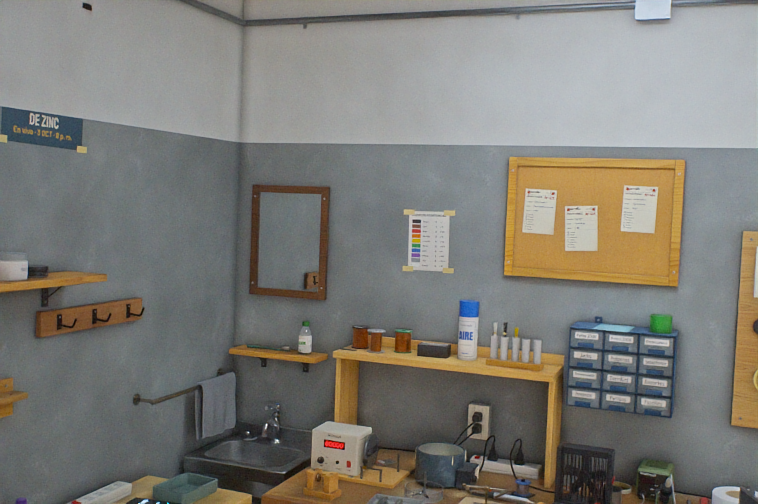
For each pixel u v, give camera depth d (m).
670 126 2.695
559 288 2.844
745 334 2.619
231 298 3.280
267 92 3.221
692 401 2.702
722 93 2.635
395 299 3.062
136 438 2.780
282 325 3.236
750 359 2.617
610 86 2.758
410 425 3.059
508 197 2.878
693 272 2.687
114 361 2.655
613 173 2.755
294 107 3.182
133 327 2.733
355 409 3.112
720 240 2.654
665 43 2.691
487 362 2.788
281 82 3.198
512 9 2.842
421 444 2.776
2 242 2.212
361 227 3.101
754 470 2.643
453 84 2.952
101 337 2.592
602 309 2.795
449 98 2.959
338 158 3.124
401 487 2.668
